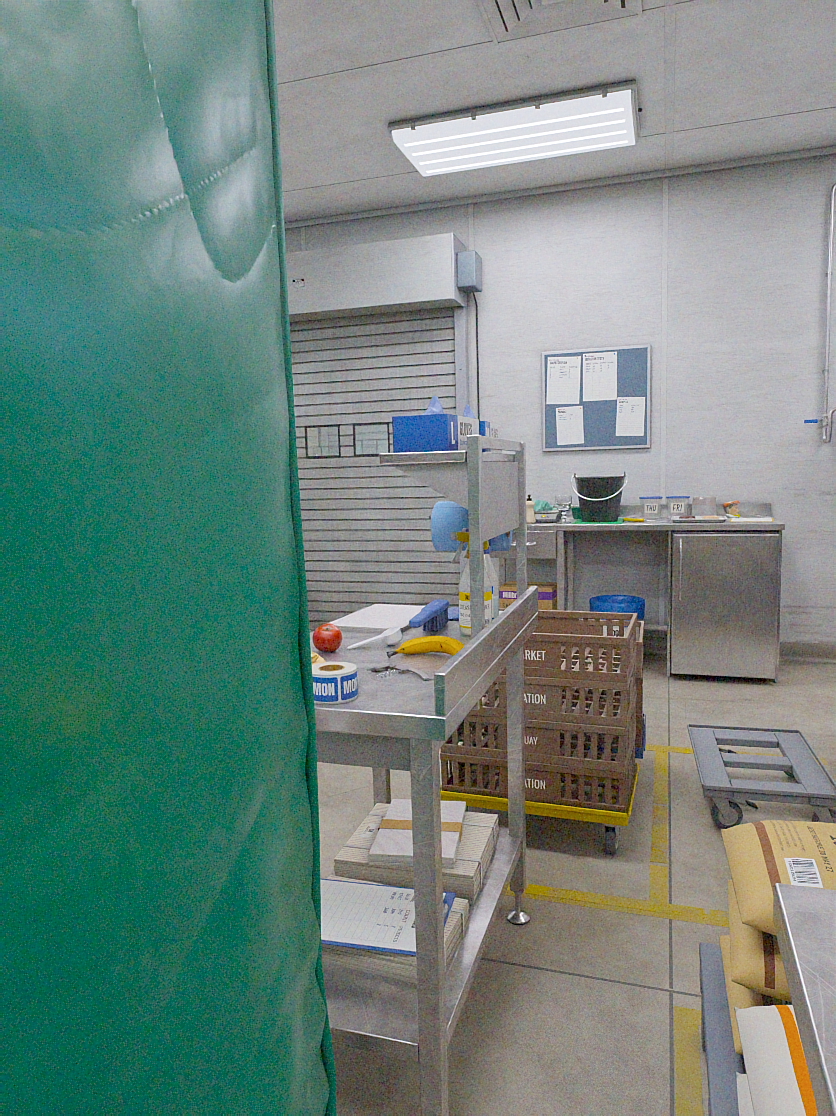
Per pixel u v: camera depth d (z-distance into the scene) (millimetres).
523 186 4812
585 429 4930
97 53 168
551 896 2200
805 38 3213
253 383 236
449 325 5086
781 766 2714
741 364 4629
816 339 4491
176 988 196
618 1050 1616
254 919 237
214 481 216
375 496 5389
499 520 1757
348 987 1464
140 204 182
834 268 4421
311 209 5124
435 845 1259
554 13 2960
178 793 198
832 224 4359
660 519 4633
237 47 227
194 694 205
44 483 156
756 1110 1008
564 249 4861
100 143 169
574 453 4992
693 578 4263
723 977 1538
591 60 3341
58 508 159
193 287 203
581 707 2355
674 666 4351
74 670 163
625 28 3103
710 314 4648
